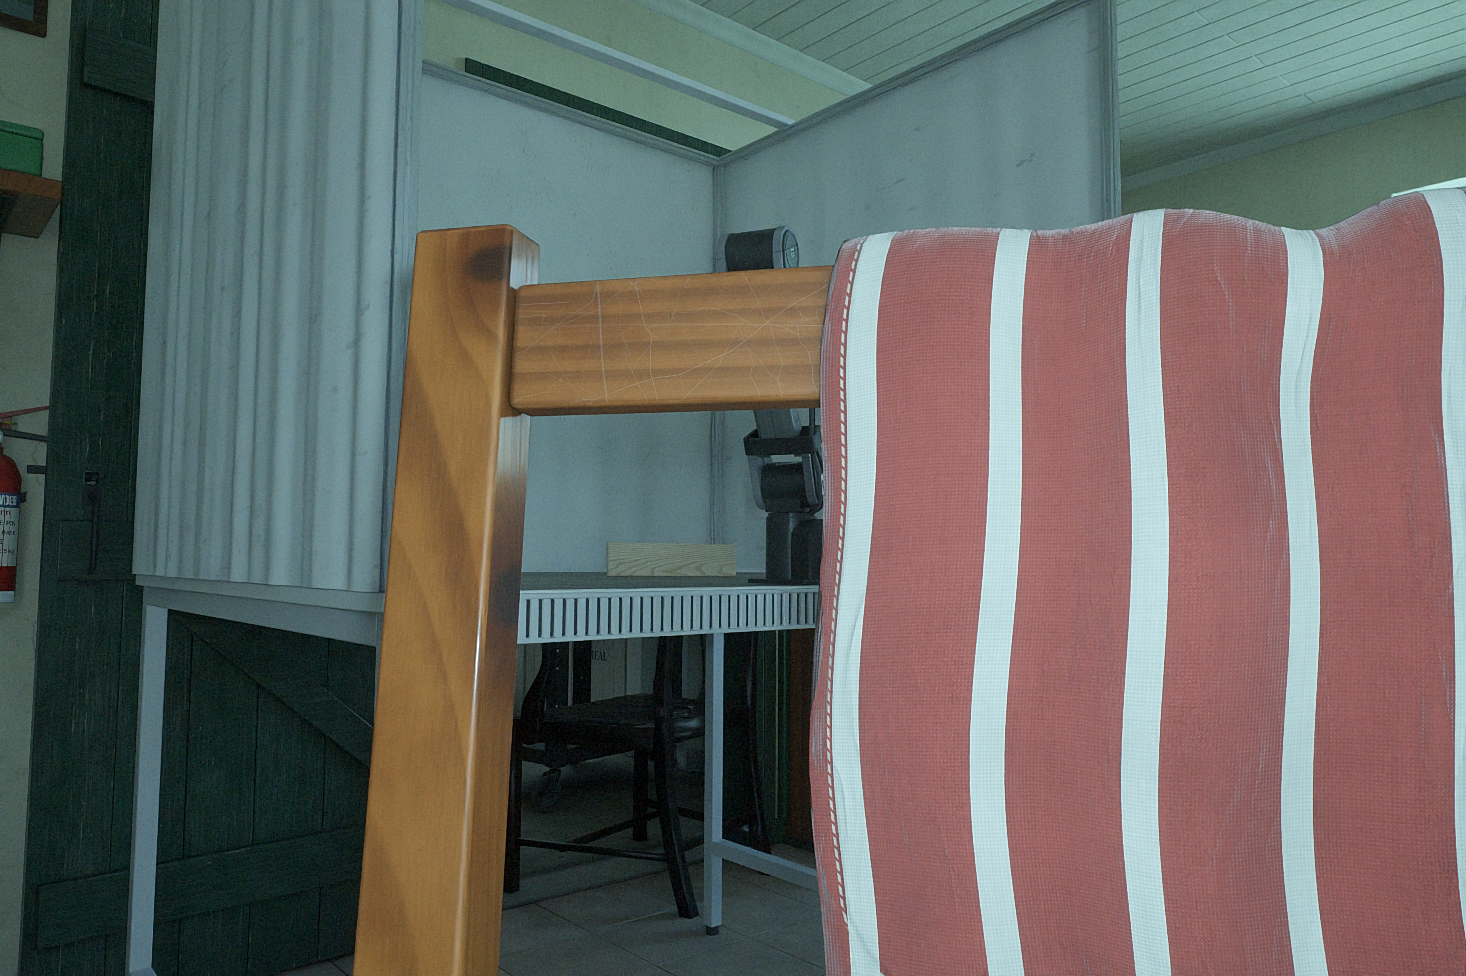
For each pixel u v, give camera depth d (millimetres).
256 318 1195
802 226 2298
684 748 4148
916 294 359
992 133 1911
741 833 3088
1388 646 314
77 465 1885
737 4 3011
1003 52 1901
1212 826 313
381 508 867
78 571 1861
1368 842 312
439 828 375
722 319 387
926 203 2027
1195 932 310
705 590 1065
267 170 1171
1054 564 342
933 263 361
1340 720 319
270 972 2083
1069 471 344
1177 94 3574
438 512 396
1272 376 329
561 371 400
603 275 2292
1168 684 317
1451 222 322
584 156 2277
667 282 395
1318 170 3806
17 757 1892
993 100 1913
